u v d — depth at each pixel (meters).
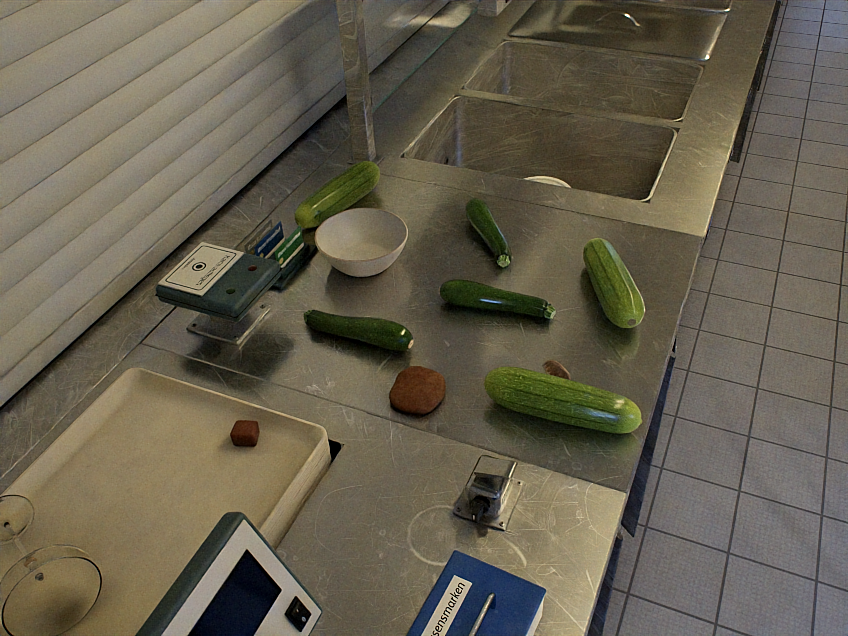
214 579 0.744
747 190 3.168
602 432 1.097
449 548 0.970
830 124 3.539
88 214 1.240
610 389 1.157
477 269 1.384
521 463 1.063
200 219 1.499
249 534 0.783
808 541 1.973
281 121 1.676
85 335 1.297
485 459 0.988
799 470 2.136
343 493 1.038
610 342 1.232
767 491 2.090
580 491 1.025
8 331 1.156
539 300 1.265
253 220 1.530
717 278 2.761
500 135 1.917
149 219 1.374
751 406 2.314
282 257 1.369
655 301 1.300
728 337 2.536
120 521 0.999
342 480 1.054
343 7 1.467
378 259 1.319
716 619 1.831
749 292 2.698
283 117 1.680
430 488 1.038
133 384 1.174
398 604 0.917
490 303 1.274
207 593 0.736
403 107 1.861
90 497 1.029
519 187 1.578
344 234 1.435
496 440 1.094
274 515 0.976
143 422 1.123
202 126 1.443
